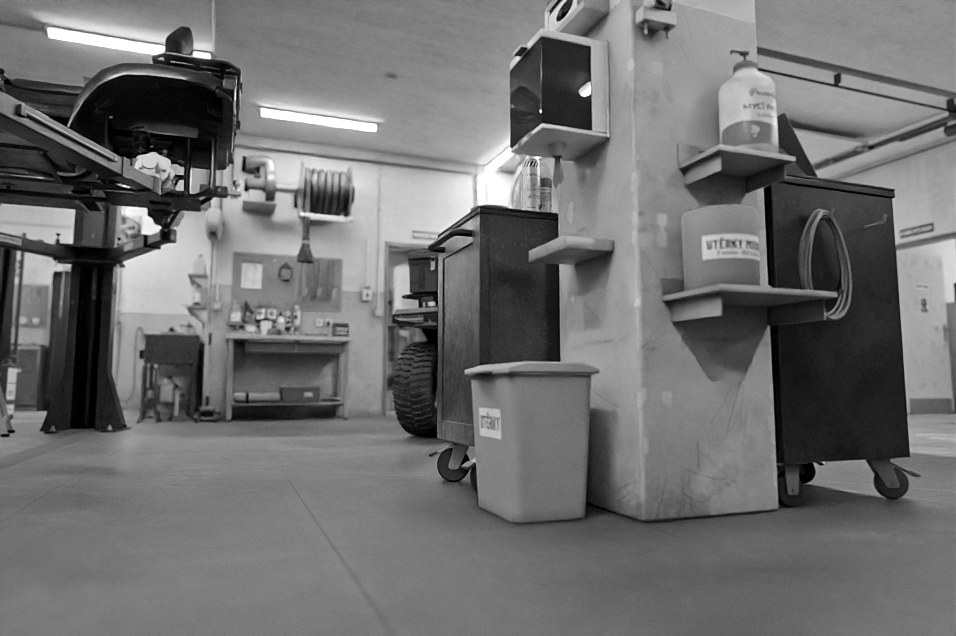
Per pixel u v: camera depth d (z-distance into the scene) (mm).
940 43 5549
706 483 1807
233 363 7268
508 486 1746
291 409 7437
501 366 1804
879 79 5847
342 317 7745
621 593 1146
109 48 5625
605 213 1961
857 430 2025
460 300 2360
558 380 1777
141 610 1060
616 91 1930
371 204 8007
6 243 4584
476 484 2133
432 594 1141
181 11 5070
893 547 1471
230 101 3676
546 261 2060
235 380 7257
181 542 1521
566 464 1771
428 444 4059
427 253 4307
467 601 1104
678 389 1805
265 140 7633
